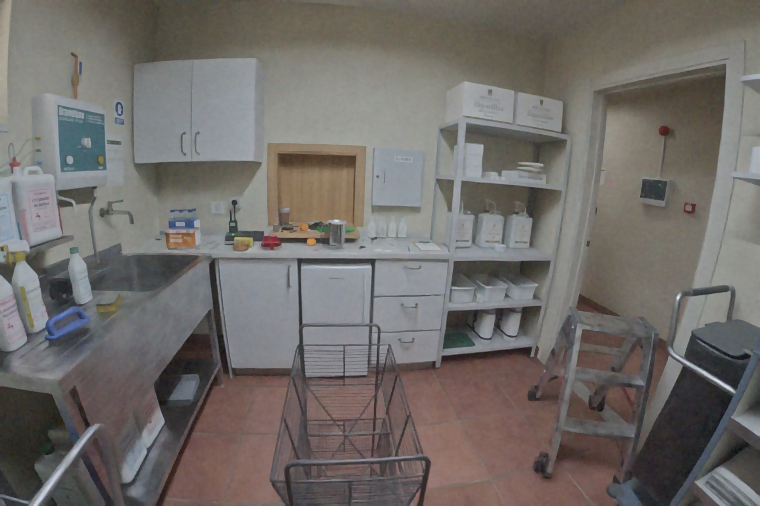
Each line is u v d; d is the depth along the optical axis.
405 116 2.171
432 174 2.312
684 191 2.251
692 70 1.097
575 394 1.932
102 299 0.940
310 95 2.032
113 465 0.518
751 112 0.856
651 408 1.336
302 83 2.002
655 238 2.583
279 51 1.918
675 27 1.124
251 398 1.826
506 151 2.355
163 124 1.656
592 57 1.726
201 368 1.749
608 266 3.195
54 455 0.741
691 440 0.757
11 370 0.540
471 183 2.378
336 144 2.149
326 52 1.970
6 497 0.418
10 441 0.742
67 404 0.595
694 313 1.159
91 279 1.089
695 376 0.781
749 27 0.779
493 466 1.408
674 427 0.824
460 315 2.666
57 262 1.094
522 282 2.485
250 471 1.312
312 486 0.507
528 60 2.188
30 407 0.872
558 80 2.088
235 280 1.805
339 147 2.144
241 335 1.900
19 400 0.824
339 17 1.916
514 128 1.894
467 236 2.297
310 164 2.304
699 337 0.788
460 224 2.264
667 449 0.835
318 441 1.549
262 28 1.855
